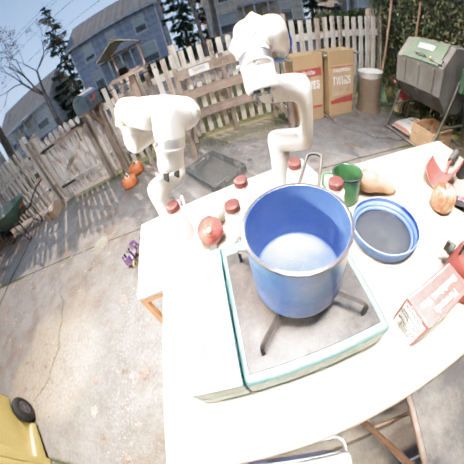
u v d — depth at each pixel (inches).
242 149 96.74
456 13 39.46
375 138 77.63
